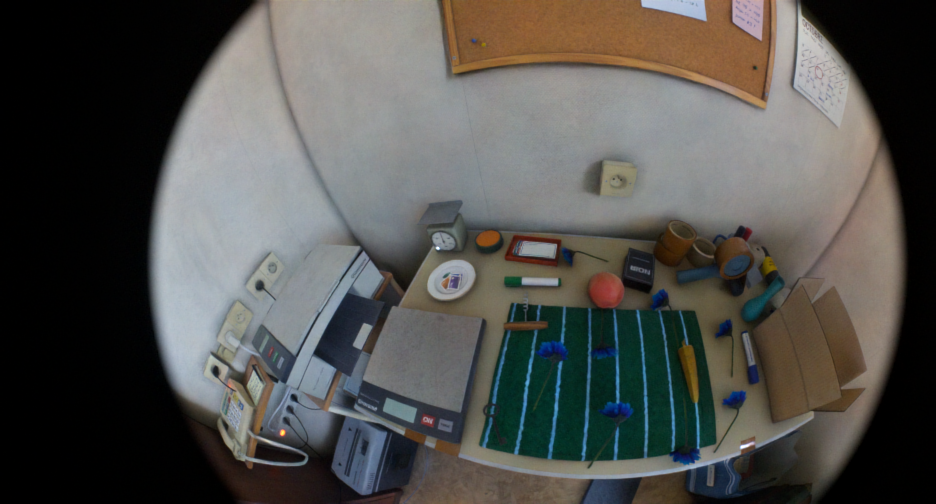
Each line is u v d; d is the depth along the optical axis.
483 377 0.382
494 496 0.626
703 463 0.204
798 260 0.494
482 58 0.327
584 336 0.423
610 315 0.449
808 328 0.177
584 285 0.514
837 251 0.315
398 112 0.439
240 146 0.231
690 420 0.268
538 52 0.308
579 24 0.249
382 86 0.379
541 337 0.430
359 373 0.730
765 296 0.318
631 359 0.376
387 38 0.277
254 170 0.319
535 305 0.484
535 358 0.400
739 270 0.377
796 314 0.217
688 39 0.207
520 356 0.405
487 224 0.702
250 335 0.333
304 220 0.586
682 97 0.316
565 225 0.654
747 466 0.382
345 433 0.525
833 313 0.170
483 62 0.330
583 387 0.352
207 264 0.180
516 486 0.664
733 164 0.380
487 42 0.298
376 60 0.319
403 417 0.299
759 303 0.334
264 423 0.273
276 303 0.384
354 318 0.476
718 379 0.309
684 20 0.177
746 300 0.417
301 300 0.390
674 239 0.474
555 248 0.587
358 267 0.512
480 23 0.264
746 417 0.232
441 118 0.453
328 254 0.510
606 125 0.416
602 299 0.420
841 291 0.281
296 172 0.504
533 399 0.345
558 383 0.362
